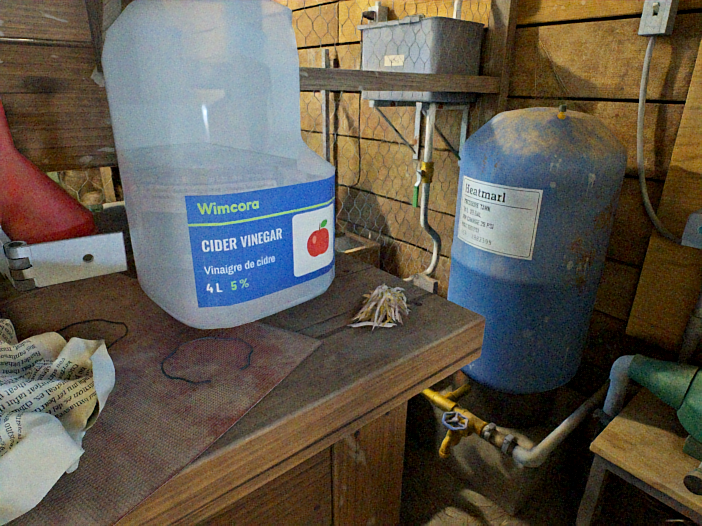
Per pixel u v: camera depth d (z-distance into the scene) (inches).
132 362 11.47
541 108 39.93
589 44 46.02
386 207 76.16
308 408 10.06
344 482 15.08
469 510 46.22
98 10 22.61
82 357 10.76
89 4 23.78
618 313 50.00
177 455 8.56
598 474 36.99
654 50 41.76
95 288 15.58
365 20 70.11
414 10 62.30
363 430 14.91
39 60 23.90
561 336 41.55
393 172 72.83
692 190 40.89
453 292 46.54
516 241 38.74
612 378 40.19
